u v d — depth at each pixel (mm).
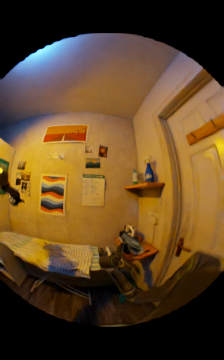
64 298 281
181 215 459
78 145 891
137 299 128
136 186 680
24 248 356
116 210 874
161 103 498
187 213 412
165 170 557
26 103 519
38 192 734
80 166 865
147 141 793
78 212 797
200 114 250
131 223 884
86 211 814
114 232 835
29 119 789
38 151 785
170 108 451
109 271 276
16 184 668
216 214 200
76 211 795
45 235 676
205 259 53
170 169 514
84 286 595
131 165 979
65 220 757
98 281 664
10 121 631
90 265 419
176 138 515
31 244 456
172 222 455
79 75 424
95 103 837
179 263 312
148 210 749
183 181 479
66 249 569
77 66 311
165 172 557
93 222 811
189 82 149
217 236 145
